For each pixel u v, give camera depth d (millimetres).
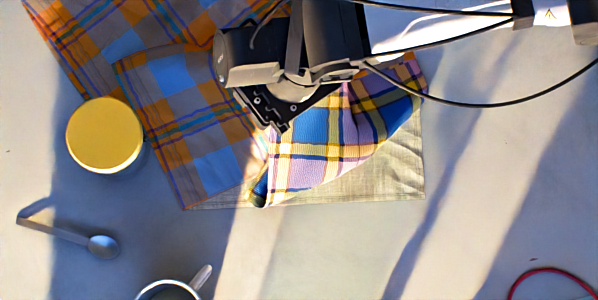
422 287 1693
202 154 1710
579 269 1695
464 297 1691
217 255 1698
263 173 1704
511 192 1707
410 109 1703
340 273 1695
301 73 1383
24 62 1728
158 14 1732
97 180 1710
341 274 1695
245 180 1706
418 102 1708
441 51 1729
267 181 1704
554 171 1710
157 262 1697
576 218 1703
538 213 1704
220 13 1725
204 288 1693
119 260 1697
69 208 1705
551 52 1728
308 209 1705
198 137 1713
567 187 1708
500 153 1713
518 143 1714
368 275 1695
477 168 1711
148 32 1727
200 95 1701
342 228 1702
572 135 1715
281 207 1705
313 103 1509
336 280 1694
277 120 1499
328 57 1336
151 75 1713
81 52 1727
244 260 1697
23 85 1724
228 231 1702
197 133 1713
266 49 1378
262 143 1697
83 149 1590
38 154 1714
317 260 1697
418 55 1728
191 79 1694
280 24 1386
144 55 1714
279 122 1493
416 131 1715
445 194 1707
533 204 1705
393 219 1703
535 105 1720
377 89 1710
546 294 1692
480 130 1716
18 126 1718
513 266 1696
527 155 1713
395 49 1337
